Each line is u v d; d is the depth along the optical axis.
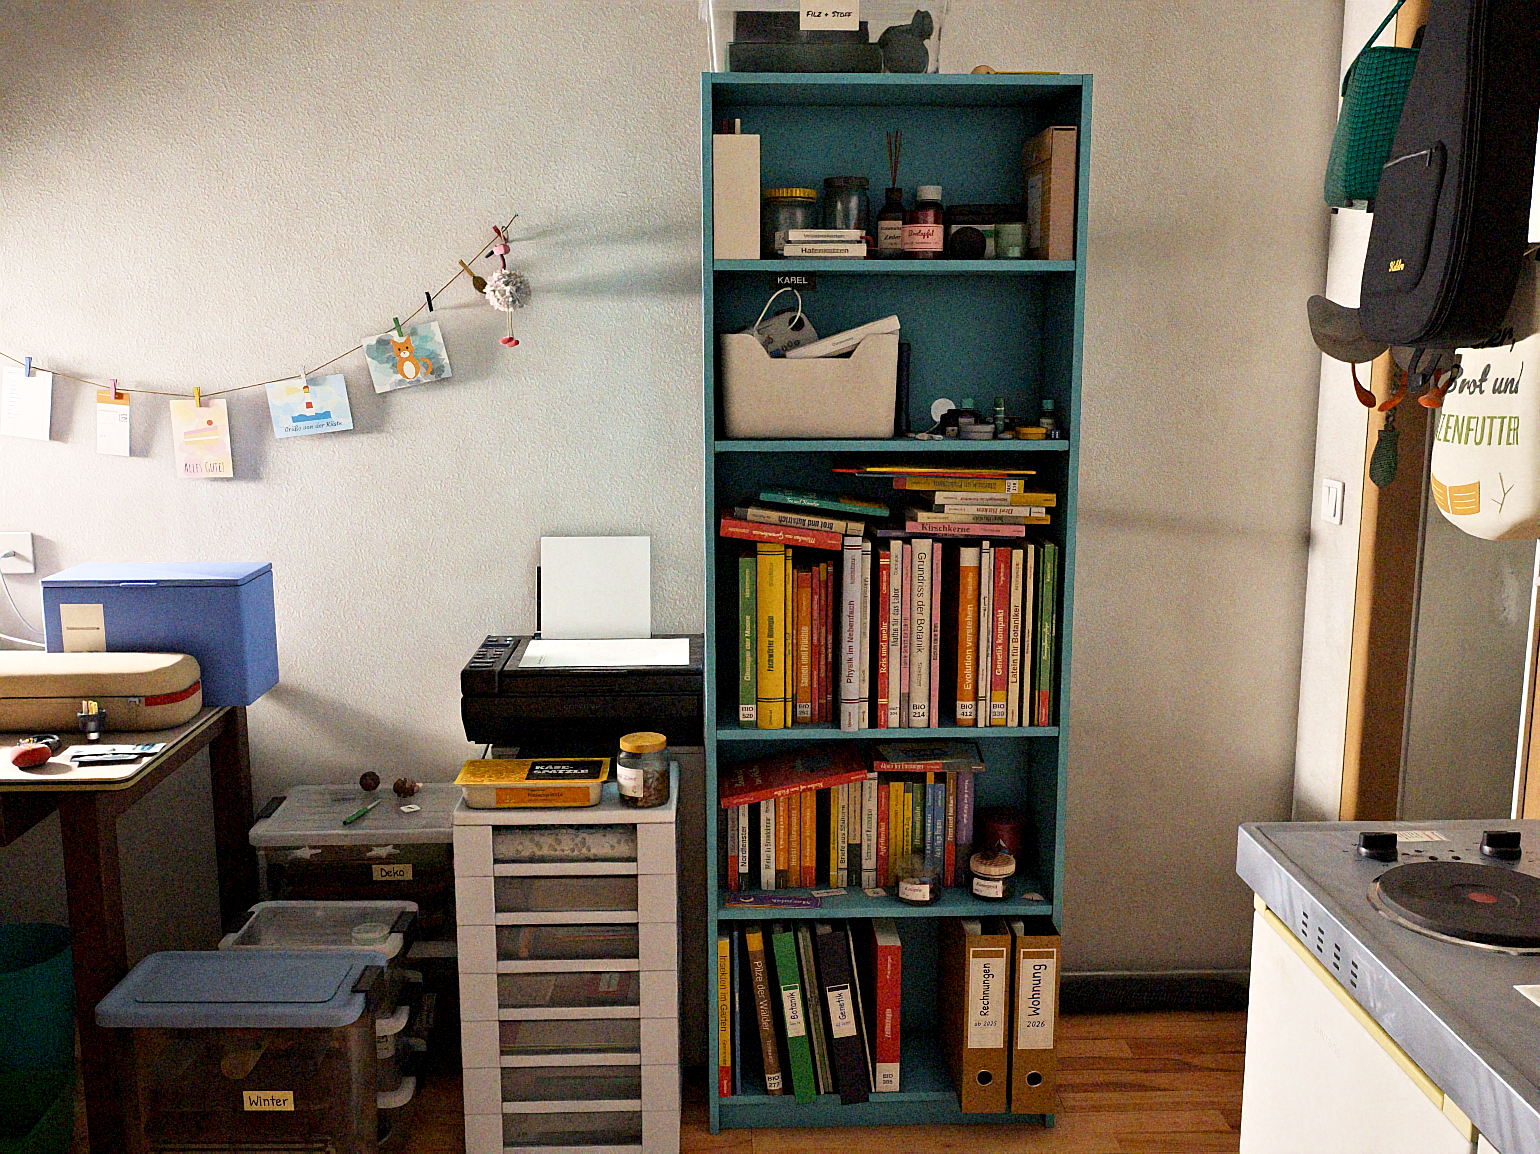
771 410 2.258
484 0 2.587
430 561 2.759
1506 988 1.172
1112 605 2.822
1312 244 2.714
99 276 2.646
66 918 2.857
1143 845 2.911
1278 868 1.434
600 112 2.627
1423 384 2.015
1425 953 1.237
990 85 2.179
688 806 2.552
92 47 2.577
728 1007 2.413
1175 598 2.824
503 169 2.638
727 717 2.408
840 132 2.391
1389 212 1.956
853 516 2.368
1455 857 1.456
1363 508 2.563
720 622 2.528
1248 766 2.890
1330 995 1.366
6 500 2.711
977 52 2.632
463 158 2.633
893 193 2.352
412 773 2.831
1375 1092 1.271
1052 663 2.342
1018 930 2.402
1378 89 2.110
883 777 2.492
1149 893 2.930
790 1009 2.385
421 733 2.818
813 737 2.339
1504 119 1.807
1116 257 2.706
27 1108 2.430
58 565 2.735
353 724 2.810
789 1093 2.451
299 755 2.816
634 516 2.758
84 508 2.718
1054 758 2.385
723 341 2.242
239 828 2.732
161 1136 2.043
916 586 2.306
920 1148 2.412
